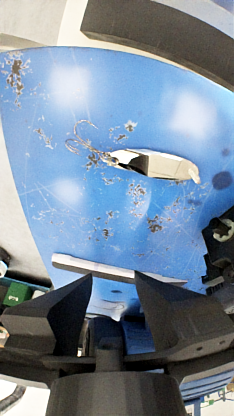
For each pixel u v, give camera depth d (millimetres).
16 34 287
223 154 64
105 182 82
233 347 65
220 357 62
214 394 1775
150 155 65
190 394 173
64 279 188
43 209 98
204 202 87
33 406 1287
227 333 55
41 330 63
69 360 53
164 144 64
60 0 203
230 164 67
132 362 54
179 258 136
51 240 125
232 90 320
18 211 1133
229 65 240
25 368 58
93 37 249
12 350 58
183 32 198
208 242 95
